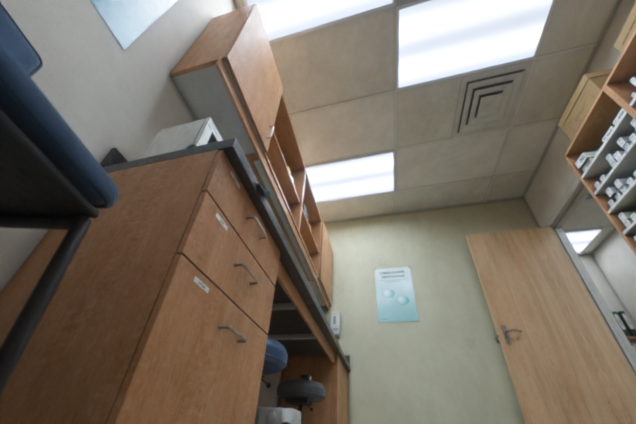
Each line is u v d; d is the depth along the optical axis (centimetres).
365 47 221.2
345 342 290.8
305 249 232.0
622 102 163.7
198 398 57.0
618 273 370.1
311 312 162.0
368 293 315.4
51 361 48.5
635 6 155.3
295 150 239.6
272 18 208.8
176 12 136.4
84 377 44.8
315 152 301.8
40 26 77.2
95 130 90.2
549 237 280.6
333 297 323.9
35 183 35.2
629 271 353.6
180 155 79.4
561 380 213.7
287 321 175.7
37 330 53.8
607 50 203.9
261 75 159.3
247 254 84.2
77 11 87.8
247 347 79.1
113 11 100.6
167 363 49.7
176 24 135.5
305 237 267.7
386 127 274.0
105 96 94.8
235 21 150.3
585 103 194.1
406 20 205.0
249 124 143.3
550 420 202.2
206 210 65.5
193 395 55.6
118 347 46.5
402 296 302.8
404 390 252.5
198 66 123.9
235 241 77.7
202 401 58.1
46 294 33.7
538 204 305.5
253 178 86.1
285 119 217.6
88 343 48.6
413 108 257.6
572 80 231.3
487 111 252.3
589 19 199.4
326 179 329.3
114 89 98.5
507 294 259.0
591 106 189.2
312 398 181.0
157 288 51.9
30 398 45.2
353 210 370.4
